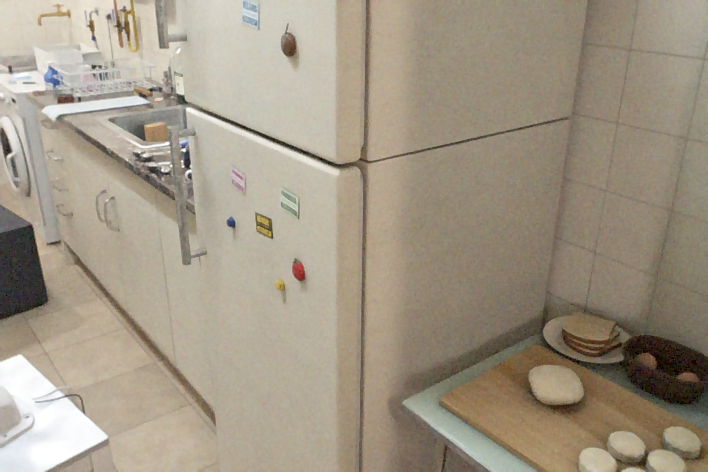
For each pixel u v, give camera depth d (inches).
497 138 51.26
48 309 119.29
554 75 53.06
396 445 56.36
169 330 91.65
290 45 42.79
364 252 46.89
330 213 44.55
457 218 51.46
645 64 51.44
